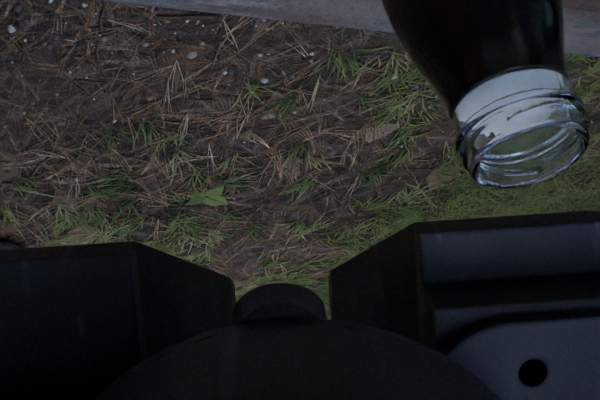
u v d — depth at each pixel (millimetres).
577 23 1208
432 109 2133
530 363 152
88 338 154
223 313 210
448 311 144
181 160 2104
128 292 153
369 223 2443
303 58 1929
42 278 153
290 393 110
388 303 176
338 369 116
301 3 1091
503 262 154
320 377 114
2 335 154
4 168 2010
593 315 142
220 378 116
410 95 2081
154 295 166
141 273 160
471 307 144
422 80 2054
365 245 2522
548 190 2487
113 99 1915
